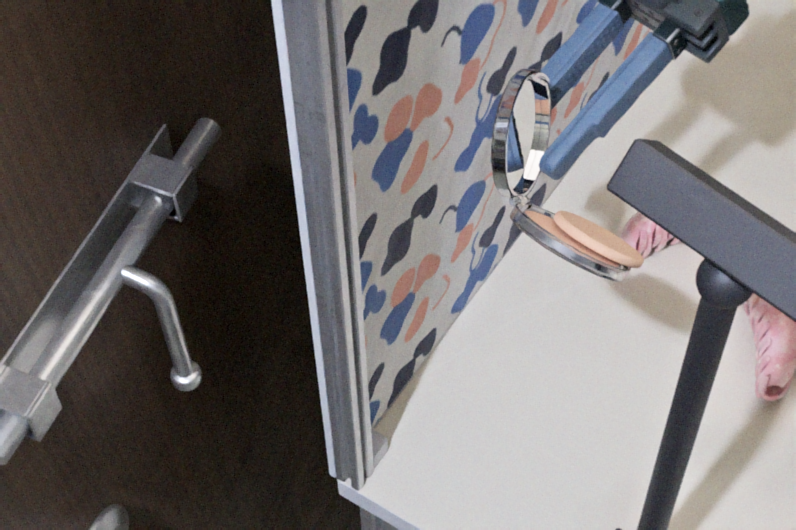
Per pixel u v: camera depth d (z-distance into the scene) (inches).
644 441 39.01
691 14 29.93
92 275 29.11
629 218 43.84
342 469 37.76
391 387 39.09
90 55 26.38
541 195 43.55
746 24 49.02
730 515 37.59
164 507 37.63
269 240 39.10
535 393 40.02
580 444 38.99
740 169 44.98
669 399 39.82
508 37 34.70
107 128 27.92
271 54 35.02
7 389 26.49
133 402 33.42
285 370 44.27
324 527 55.66
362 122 29.36
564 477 38.37
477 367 40.59
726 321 25.62
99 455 32.47
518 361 40.69
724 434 39.10
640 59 30.42
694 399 27.85
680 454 29.69
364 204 31.46
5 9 23.22
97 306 27.95
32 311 27.28
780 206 44.02
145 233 29.06
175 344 29.92
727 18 30.36
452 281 39.60
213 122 30.85
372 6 27.32
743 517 37.54
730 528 37.36
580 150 30.63
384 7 27.81
